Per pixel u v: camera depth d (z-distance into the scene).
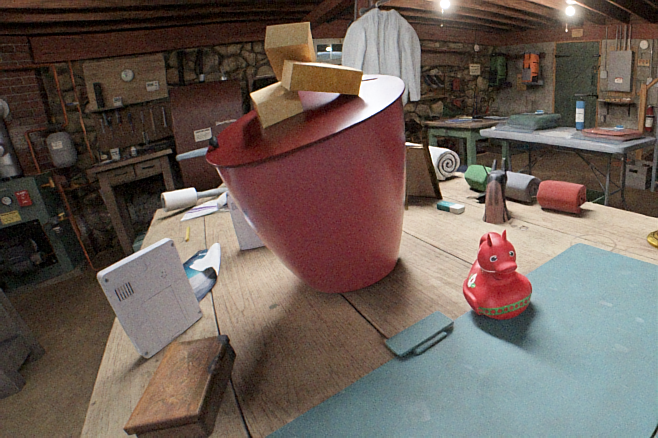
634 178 3.836
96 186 1.238
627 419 0.242
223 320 0.263
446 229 0.568
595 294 0.408
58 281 0.837
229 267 0.364
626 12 4.481
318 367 0.248
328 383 0.235
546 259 0.492
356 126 0.270
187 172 1.777
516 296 0.339
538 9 4.059
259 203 0.235
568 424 0.235
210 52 2.025
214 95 1.886
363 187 0.303
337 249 0.308
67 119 0.884
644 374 0.289
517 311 0.343
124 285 0.153
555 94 5.550
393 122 0.324
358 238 0.324
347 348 0.280
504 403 0.249
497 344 0.314
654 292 0.418
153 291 0.188
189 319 0.234
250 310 0.293
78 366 0.522
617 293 0.413
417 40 2.323
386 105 0.297
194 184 1.874
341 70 0.294
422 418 0.222
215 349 0.196
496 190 0.596
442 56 4.787
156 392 0.130
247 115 0.293
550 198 0.661
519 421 0.234
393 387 0.245
